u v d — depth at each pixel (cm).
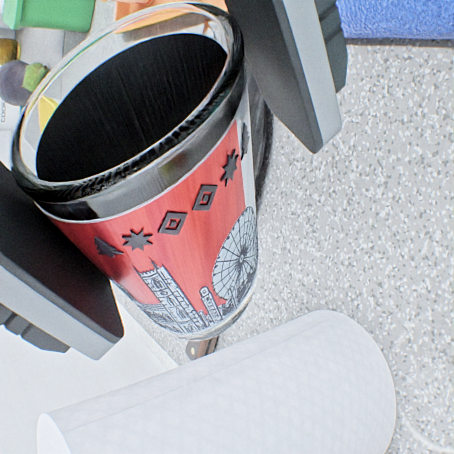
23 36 111.5
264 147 34.3
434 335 24.6
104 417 16.6
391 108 26.2
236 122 6.4
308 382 22.5
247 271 9.3
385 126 26.7
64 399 41.3
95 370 47.3
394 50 25.6
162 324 9.5
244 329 39.4
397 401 26.9
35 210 6.8
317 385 22.6
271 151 35.3
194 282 7.8
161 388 19.4
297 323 28.8
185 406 18.3
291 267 34.3
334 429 21.5
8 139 128.3
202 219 6.7
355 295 29.5
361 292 29.0
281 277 35.2
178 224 6.4
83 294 6.9
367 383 25.1
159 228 6.3
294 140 33.2
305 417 20.7
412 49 24.5
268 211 36.0
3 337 48.9
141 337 55.6
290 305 34.6
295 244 33.8
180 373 21.2
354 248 29.3
